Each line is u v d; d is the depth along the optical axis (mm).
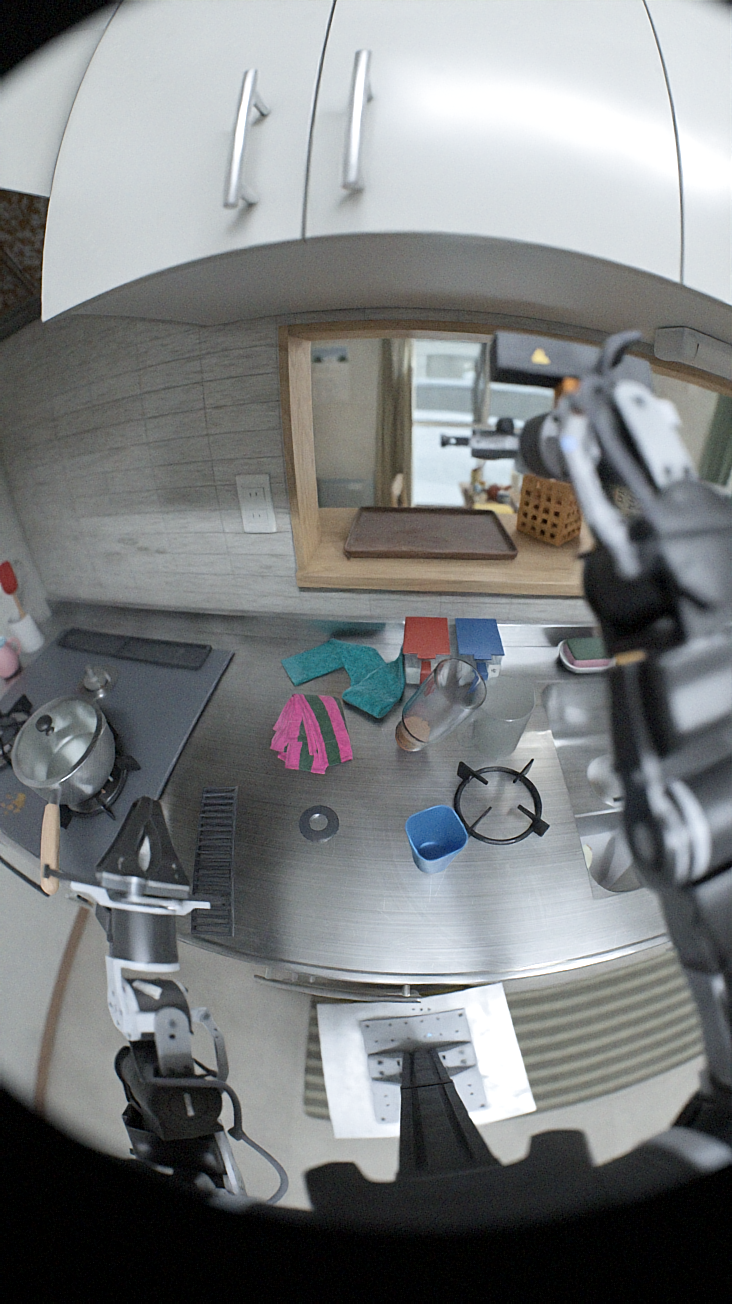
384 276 318
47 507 639
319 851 413
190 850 377
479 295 386
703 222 158
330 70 99
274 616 771
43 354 450
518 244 200
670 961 636
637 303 293
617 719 164
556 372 212
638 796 143
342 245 222
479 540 862
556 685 714
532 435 250
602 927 311
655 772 133
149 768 467
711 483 3439
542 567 773
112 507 652
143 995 110
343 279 323
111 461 598
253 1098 275
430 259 261
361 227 189
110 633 722
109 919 165
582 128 129
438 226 189
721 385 511
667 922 115
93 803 379
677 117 98
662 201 156
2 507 587
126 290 213
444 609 783
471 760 557
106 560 721
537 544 875
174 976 569
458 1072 267
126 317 298
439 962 292
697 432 3225
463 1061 297
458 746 581
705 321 274
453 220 186
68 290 177
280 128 132
